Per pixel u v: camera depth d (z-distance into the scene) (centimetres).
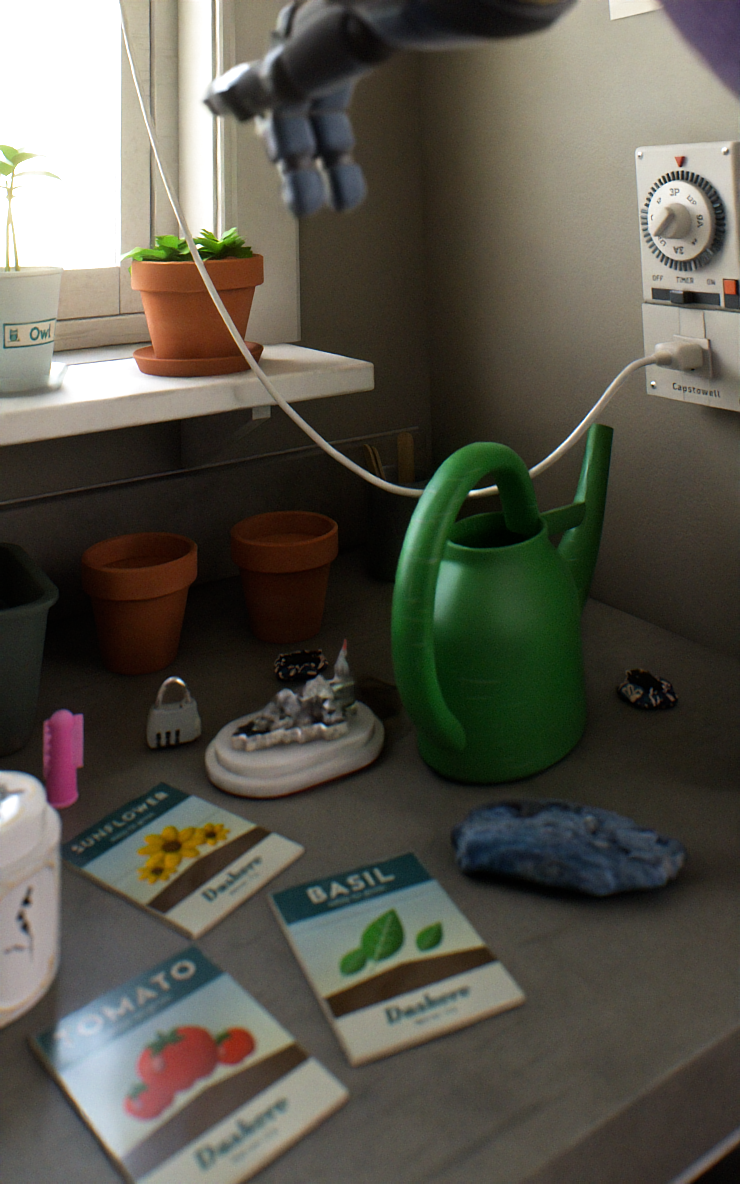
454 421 112.0
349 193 43.0
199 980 48.0
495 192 108.0
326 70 38.3
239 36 106.5
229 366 87.5
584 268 97.0
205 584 97.2
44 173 87.3
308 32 38.6
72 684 78.0
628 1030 44.9
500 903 53.0
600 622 86.6
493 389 106.9
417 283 116.6
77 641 85.5
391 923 51.4
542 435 100.7
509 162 106.4
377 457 98.0
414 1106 41.5
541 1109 41.2
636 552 90.4
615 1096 41.7
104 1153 39.8
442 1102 41.6
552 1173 39.1
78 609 90.7
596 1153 40.3
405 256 116.1
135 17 111.8
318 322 109.2
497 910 52.5
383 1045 44.1
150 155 111.6
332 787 63.7
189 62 110.5
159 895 53.9
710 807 60.7
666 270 83.7
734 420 82.7
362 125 115.0
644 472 90.1
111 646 79.5
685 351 78.8
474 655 64.2
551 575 68.7
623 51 94.2
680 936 50.4
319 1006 46.7
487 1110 41.2
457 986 47.2
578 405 96.9
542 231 101.9
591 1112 41.0
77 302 105.0
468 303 110.9
